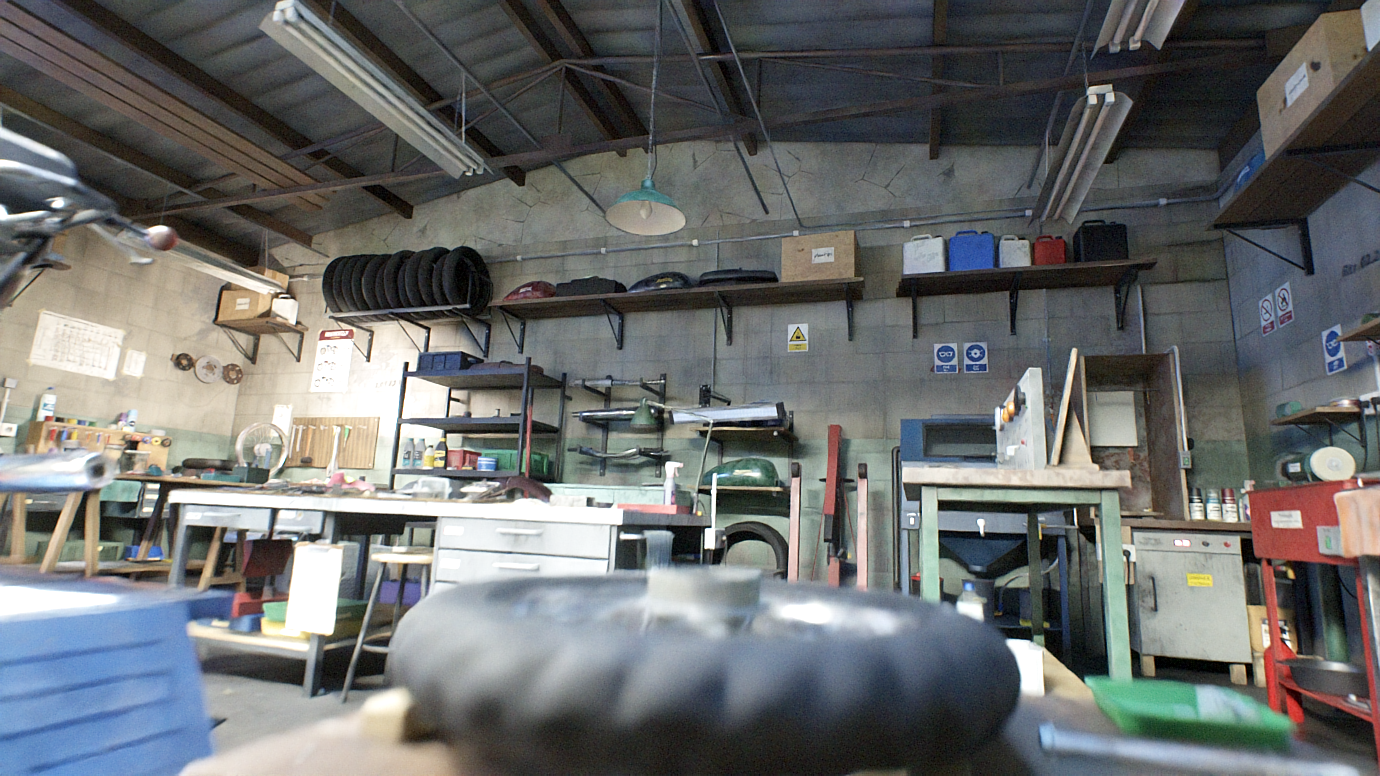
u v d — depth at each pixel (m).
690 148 5.650
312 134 5.303
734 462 4.429
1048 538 4.280
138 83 3.934
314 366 6.435
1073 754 0.625
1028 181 4.758
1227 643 3.394
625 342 5.467
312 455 6.212
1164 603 3.508
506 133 5.557
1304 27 3.231
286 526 2.570
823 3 3.859
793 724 0.418
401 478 5.883
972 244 4.469
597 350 5.531
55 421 5.114
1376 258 2.870
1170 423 3.817
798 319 5.059
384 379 6.146
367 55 4.412
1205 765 0.584
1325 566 2.928
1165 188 4.460
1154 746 0.658
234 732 2.061
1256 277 3.891
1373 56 2.244
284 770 0.508
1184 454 3.648
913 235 4.916
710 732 0.413
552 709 0.431
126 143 5.159
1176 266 4.351
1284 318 3.599
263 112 4.957
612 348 5.492
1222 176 4.285
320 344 6.461
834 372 4.900
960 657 0.502
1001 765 0.589
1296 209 3.303
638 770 0.422
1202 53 3.653
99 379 5.521
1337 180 3.021
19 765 0.886
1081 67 3.942
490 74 4.879
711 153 5.580
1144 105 4.168
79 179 5.430
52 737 0.933
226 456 6.550
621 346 5.462
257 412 6.547
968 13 3.706
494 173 6.133
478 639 0.488
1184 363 4.233
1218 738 0.665
